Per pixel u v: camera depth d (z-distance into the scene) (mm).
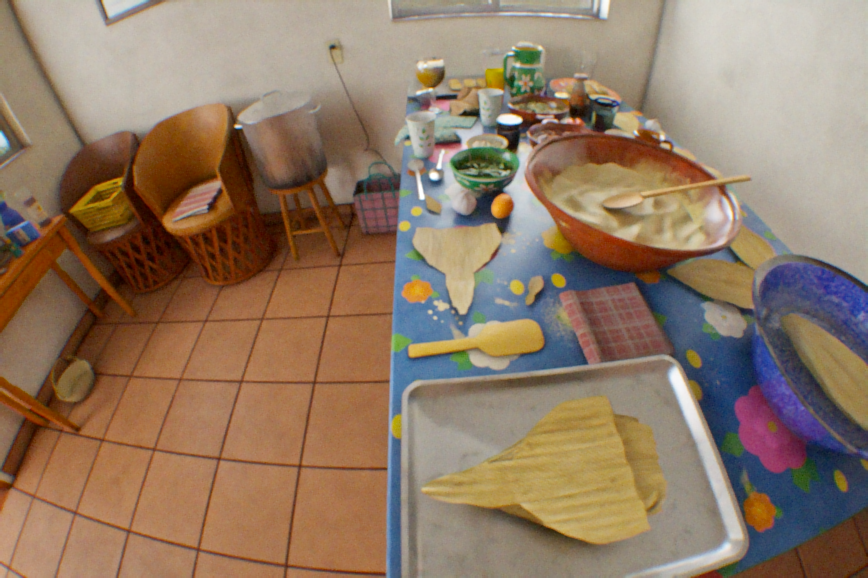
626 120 1072
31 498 899
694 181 603
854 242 613
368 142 1685
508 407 435
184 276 1826
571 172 701
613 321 508
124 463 1062
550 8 1348
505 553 315
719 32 948
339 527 946
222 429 1182
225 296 1681
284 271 1778
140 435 1151
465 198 699
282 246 1928
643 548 296
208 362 1401
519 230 681
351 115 1631
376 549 899
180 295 1714
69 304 1451
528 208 731
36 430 1125
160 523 917
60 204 1341
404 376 479
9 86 976
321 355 1405
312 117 1375
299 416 1219
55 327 1345
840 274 405
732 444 357
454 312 551
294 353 1417
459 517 346
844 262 651
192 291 1728
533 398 440
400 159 1833
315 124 1414
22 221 1066
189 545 877
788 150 796
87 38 1109
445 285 592
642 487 318
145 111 1459
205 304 1652
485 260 622
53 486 953
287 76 1452
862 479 273
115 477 1018
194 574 814
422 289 589
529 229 682
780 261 437
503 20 1314
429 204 757
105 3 1014
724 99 1027
